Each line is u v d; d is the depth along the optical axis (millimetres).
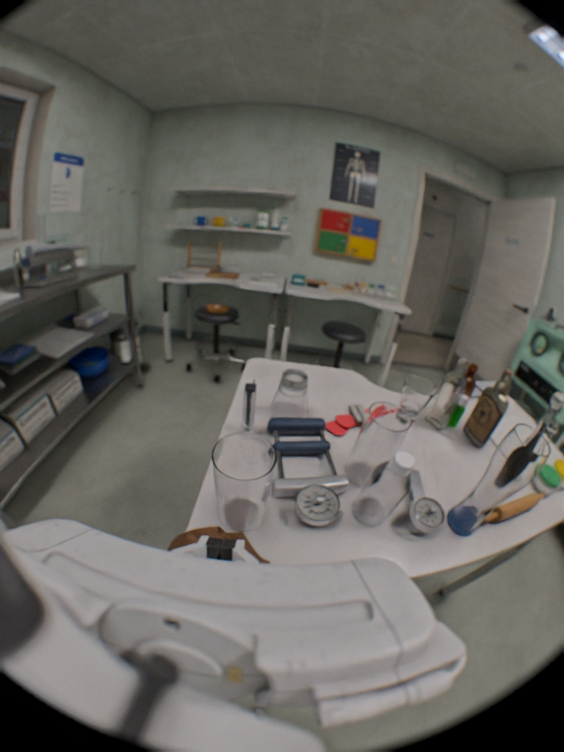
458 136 1300
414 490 335
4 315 545
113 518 795
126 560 78
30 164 802
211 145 1796
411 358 2741
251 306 2421
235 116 1657
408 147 1616
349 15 437
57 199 1066
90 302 1680
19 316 1001
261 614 59
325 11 439
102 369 1400
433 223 2959
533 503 243
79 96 788
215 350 2039
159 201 2046
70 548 69
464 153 1512
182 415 1521
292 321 2446
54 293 785
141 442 1249
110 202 1609
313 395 613
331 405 580
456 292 3328
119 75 887
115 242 1835
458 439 473
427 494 343
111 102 1088
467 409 587
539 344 1227
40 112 643
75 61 542
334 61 875
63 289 835
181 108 1616
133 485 985
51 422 942
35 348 870
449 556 225
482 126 981
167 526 837
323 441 431
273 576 85
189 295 2356
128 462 1102
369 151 1696
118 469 1045
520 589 373
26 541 53
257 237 2143
